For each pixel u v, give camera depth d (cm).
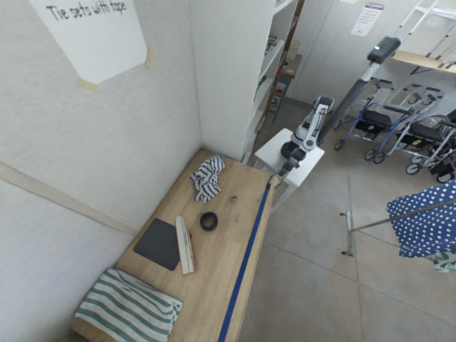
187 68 64.0
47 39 26.2
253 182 95.6
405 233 114.7
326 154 230.6
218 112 82.5
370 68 65.6
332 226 166.3
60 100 30.6
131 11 36.6
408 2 173.7
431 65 176.2
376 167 225.0
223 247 72.8
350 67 233.8
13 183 28.3
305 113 289.6
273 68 123.3
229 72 64.3
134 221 67.5
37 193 32.1
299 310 123.0
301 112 290.3
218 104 78.6
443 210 98.5
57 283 44.0
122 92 41.8
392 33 194.4
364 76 68.3
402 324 124.3
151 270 65.0
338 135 260.4
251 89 66.3
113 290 59.2
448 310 132.8
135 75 43.5
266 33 50.3
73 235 43.3
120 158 48.8
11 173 27.6
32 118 27.9
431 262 154.6
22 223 31.9
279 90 275.3
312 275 137.9
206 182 84.9
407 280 143.1
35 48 25.4
